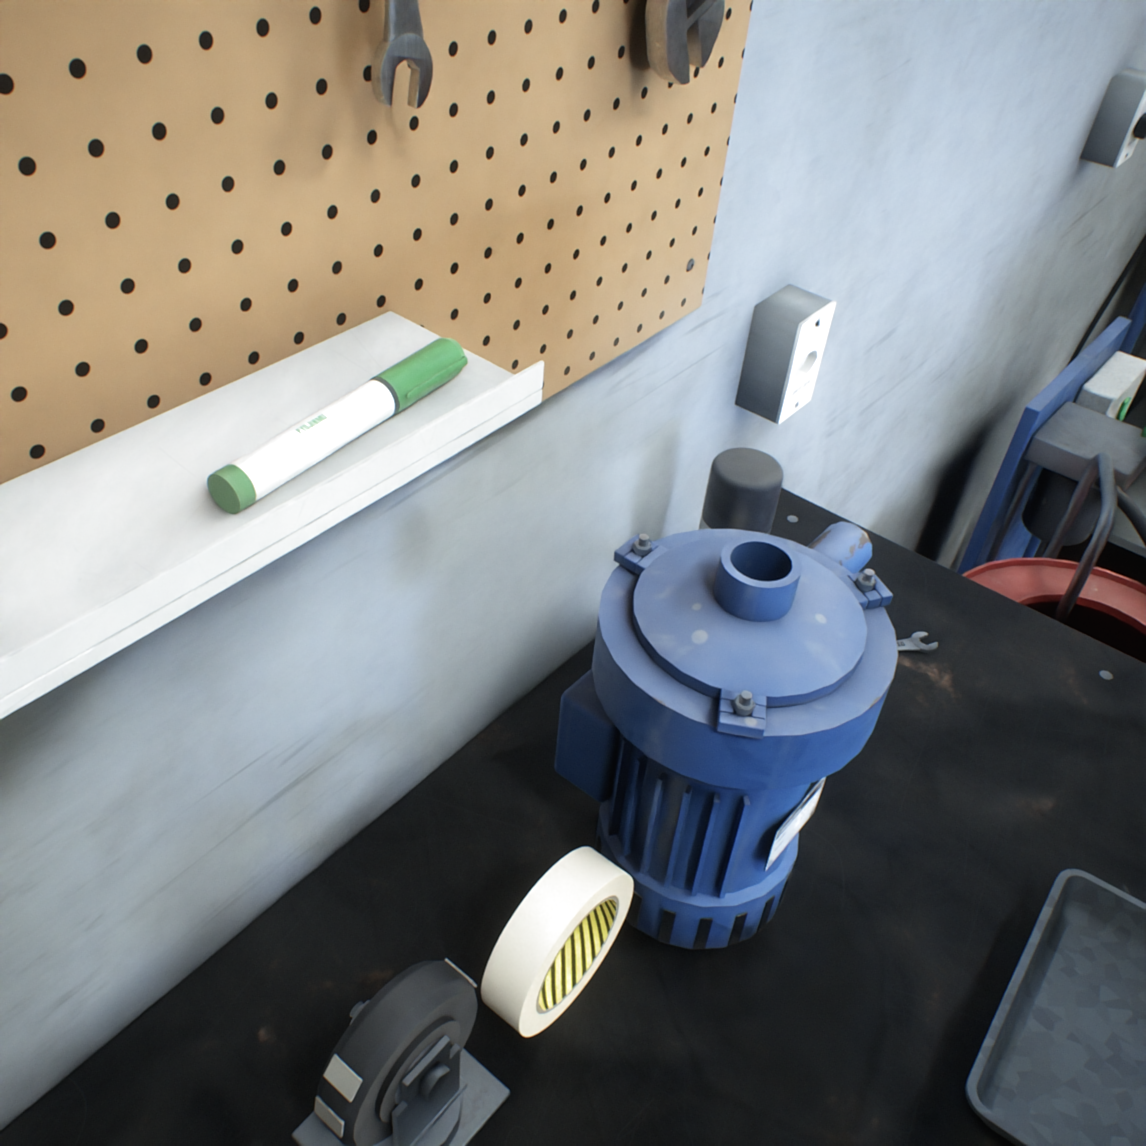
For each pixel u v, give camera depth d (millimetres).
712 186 735
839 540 708
